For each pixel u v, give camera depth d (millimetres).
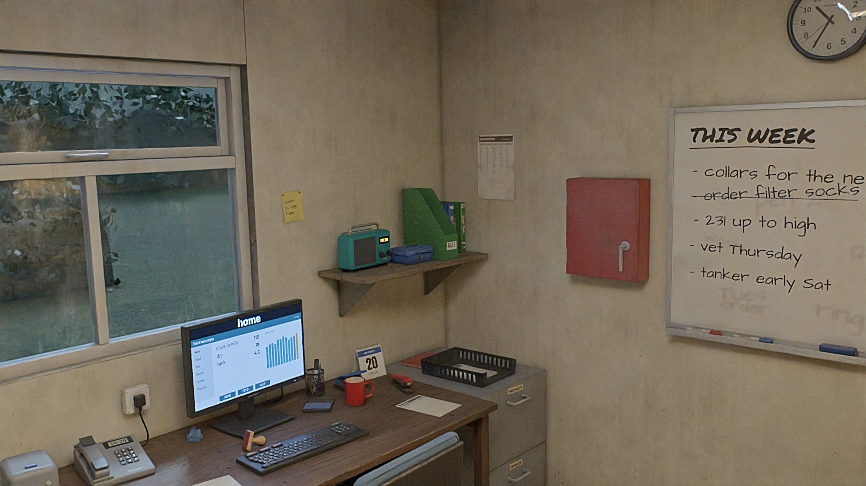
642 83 2947
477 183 3559
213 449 2538
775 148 2630
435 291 3727
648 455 3121
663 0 2851
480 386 3154
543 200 3321
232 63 2789
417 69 3515
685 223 2882
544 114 3265
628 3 2947
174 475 2346
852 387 2566
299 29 2999
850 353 2495
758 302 2732
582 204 3066
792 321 2660
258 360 2749
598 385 3243
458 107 3582
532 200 3360
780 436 2749
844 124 2476
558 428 3411
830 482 2650
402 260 3261
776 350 2645
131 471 2329
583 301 3244
